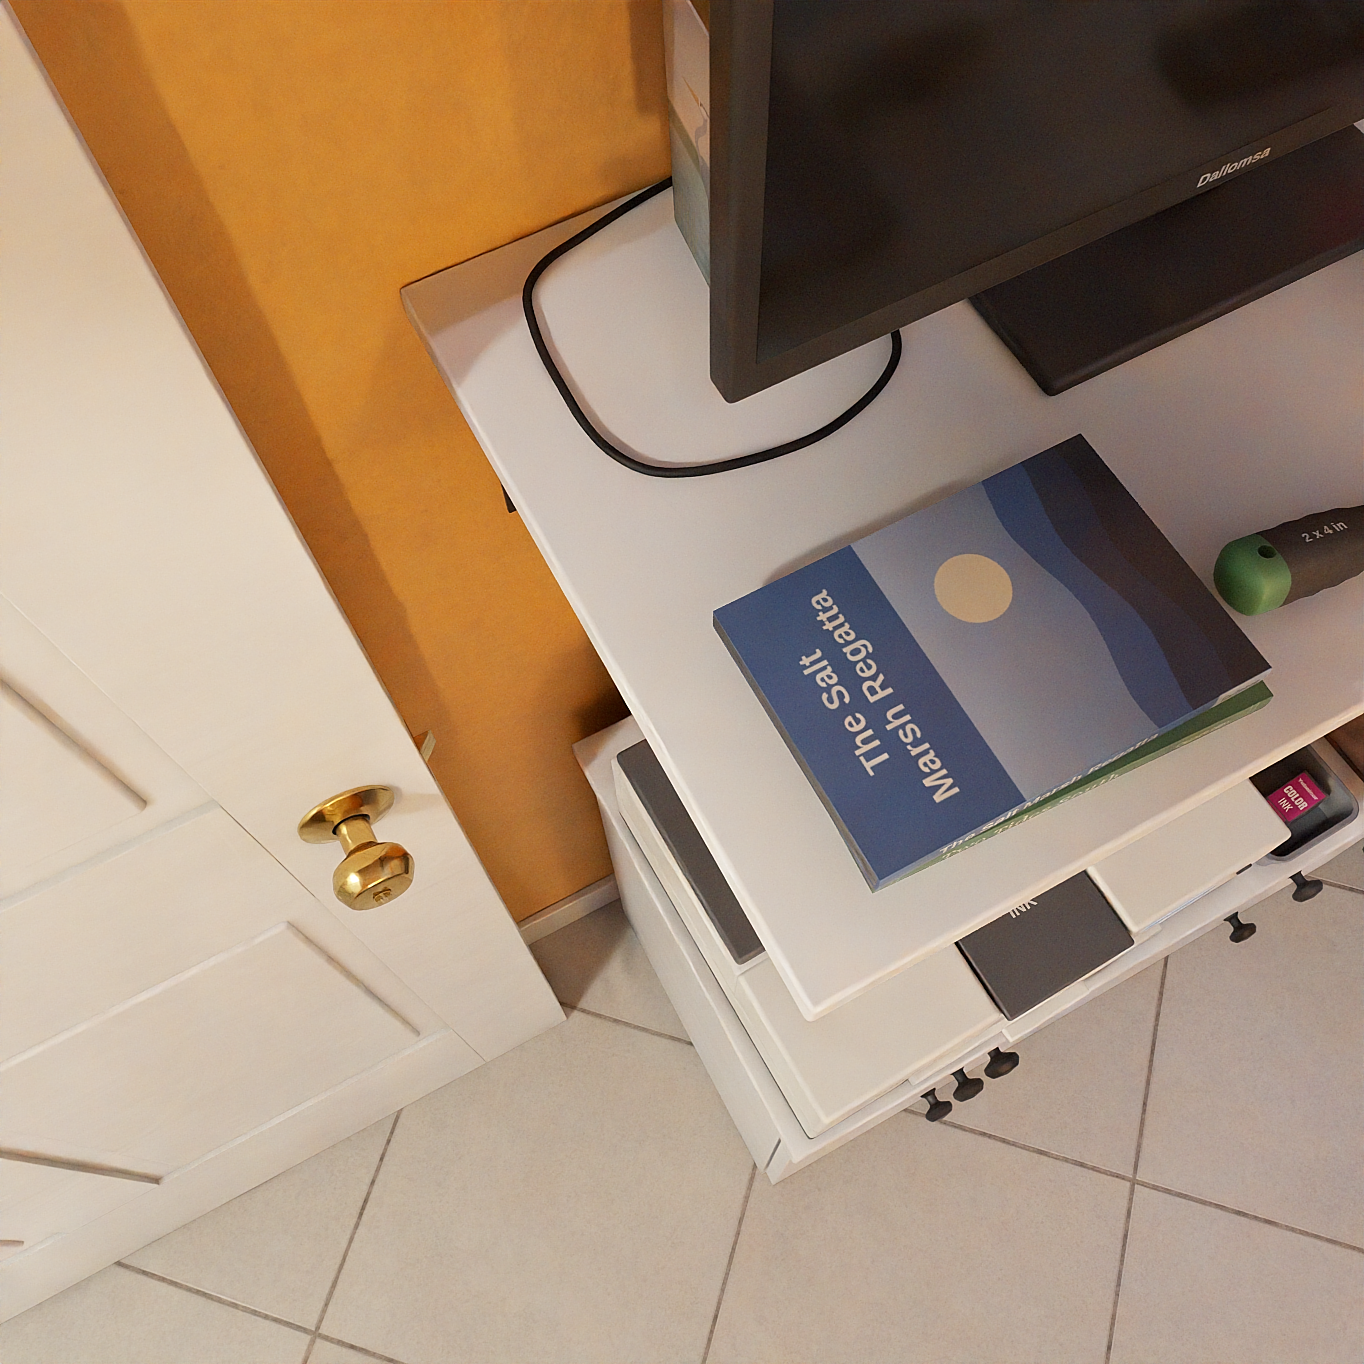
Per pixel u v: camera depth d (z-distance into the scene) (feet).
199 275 1.960
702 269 2.157
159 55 1.652
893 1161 5.256
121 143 1.725
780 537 1.950
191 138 1.768
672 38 1.854
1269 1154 5.239
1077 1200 5.180
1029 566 1.815
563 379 2.085
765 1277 5.084
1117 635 1.766
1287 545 1.810
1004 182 1.739
